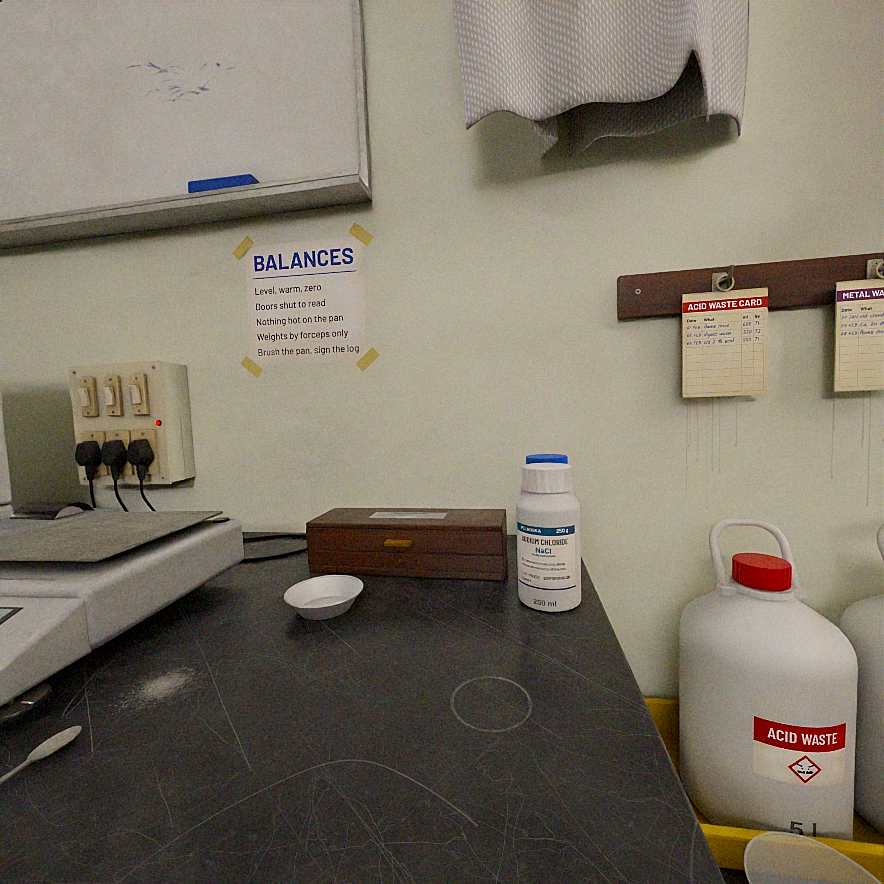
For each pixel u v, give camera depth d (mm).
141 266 761
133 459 693
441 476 698
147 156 729
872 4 552
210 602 474
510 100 521
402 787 231
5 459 651
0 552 393
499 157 644
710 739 493
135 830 213
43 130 759
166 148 722
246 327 736
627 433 644
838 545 608
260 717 289
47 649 312
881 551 508
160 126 721
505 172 645
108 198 748
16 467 842
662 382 631
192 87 705
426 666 339
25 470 839
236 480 762
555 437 663
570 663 336
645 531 651
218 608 458
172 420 725
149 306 764
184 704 306
